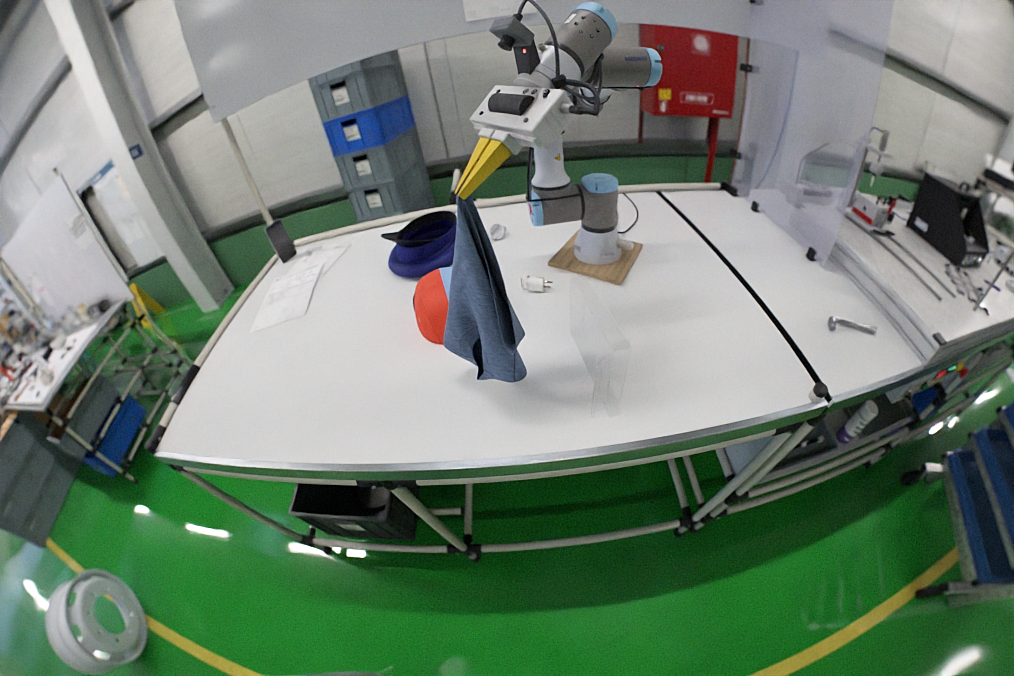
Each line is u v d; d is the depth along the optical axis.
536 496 1.366
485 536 1.268
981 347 0.399
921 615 0.472
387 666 0.905
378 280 0.954
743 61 1.940
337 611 1.065
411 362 0.697
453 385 0.639
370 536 1.143
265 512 1.405
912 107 1.661
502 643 0.956
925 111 1.617
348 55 0.790
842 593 0.728
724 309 0.675
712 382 0.551
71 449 1.084
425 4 0.707
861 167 0.691
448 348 0.584
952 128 1.581
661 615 0.931
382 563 1.216
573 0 0.704
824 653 0.597
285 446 0.579
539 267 0.879
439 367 0.676
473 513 1.347
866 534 0.843
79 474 1.560
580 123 2.476
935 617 0.428
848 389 0.466
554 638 0.947
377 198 2.089
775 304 0.661
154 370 2.451
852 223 0.750
